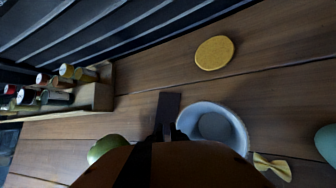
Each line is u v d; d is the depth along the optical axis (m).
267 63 0.247
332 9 0.225
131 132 0.384
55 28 0.482
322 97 0.209
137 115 0.385
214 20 0.458
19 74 0.792
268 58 0.248
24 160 0.677
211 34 0.311
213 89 0.285
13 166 0.714
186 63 0.331
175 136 0.132
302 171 0.207
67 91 0.468
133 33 0.498
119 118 0.421
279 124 0.224
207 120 0.277
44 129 0.654
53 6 0.399
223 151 0.076
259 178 0.056
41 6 0.403
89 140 0.476
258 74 0.250
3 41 0.570
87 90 0.409
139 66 0.418
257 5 0.275
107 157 0.079
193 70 0.318
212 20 0.457
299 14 0.241
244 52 0.269
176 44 0.358
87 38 0.530
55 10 0.405
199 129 0.282
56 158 0.554
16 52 0.645
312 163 0.204
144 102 0.380
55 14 0.410
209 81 0.292
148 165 0.056
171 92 0.332
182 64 0.337
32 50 0.623
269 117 0.231
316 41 0.224
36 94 0.364
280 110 0.227
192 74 0.317
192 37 0.336
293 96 0.223
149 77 0.388
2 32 0.520
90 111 0.372
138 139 0.366
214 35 0.307
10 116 0.664
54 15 0.414
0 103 0.464
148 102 0.372
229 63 0.279
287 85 0.228
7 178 0.711
